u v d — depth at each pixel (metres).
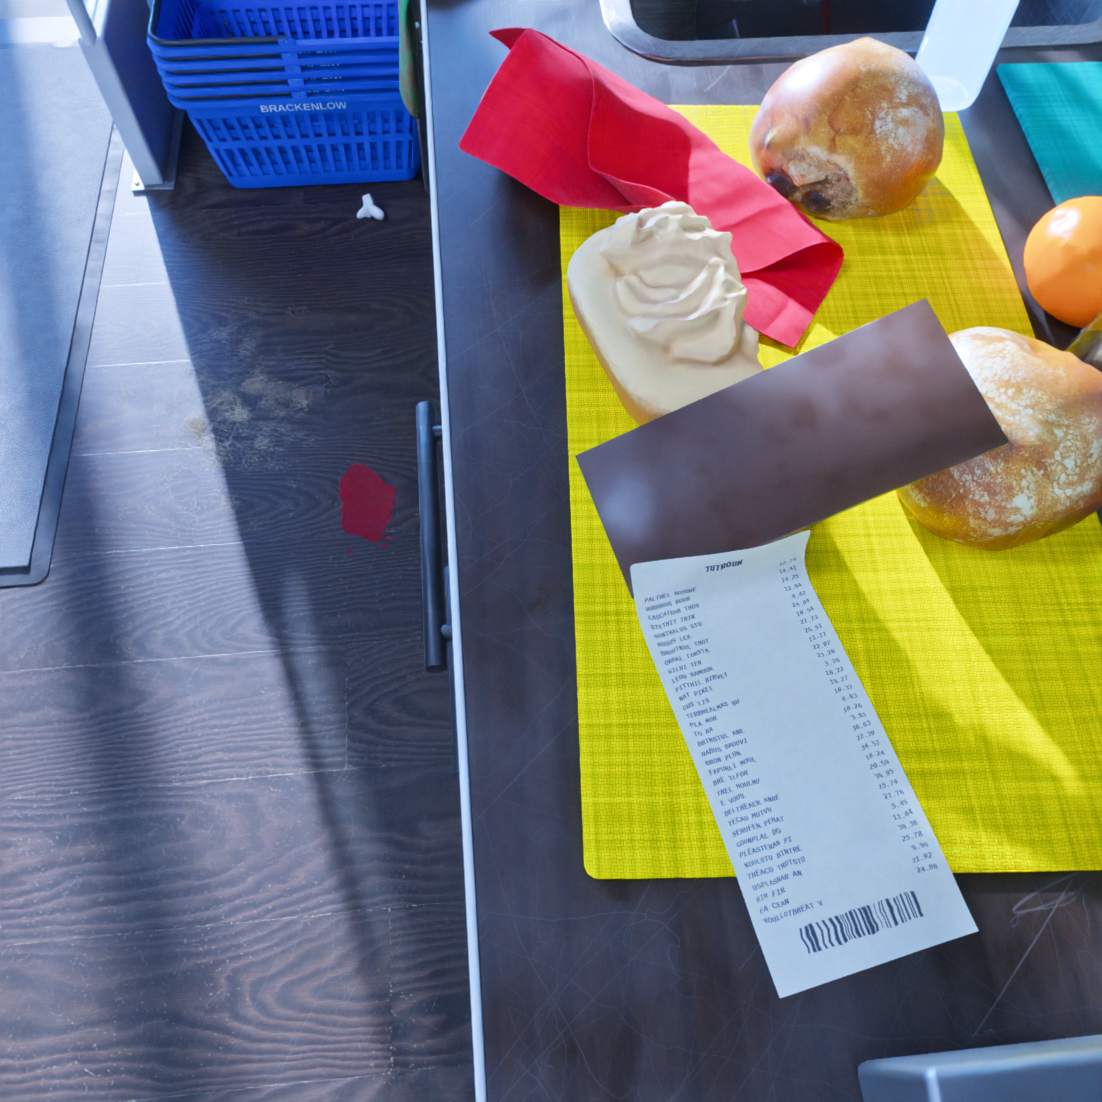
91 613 1.355
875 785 0.352
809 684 0.371
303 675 1.316
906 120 0.456
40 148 1.811
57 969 1.131
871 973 0.324
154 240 1.711
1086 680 0.374
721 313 0.399
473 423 0.432
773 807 0.348
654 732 0.361
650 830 0.343
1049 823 0.347
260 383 1.559
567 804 0.350
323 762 1.258
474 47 0.565
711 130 0.529
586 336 0.442
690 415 0.394
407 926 1.162
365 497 1.457
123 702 1.292
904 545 0.403
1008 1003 0.320
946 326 0.462
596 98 0.474
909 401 0.370
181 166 1.806
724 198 0.490
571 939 0.327
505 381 0.444
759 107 0.539
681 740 0.360
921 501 0.390
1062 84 0.551
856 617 0.386
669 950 0.326
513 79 0.472
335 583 1.385
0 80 1.905
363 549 1.413
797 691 0.369
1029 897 0.337
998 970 0.325
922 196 0.506
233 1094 1.073
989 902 0.336
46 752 1.257
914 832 0.344
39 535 1.410
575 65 0.475
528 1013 0.316
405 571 1.397
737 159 0.518
